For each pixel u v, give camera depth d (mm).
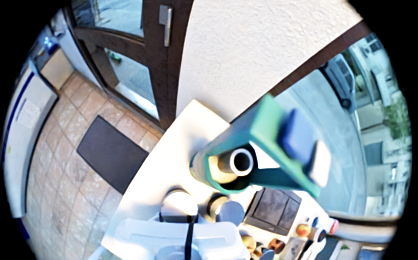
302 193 394
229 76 233
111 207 914
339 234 741
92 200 857
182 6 113
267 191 329
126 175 1008
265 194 326
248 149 178
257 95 237
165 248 121
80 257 594
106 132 999
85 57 445
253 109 70
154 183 269
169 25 155
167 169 282
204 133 319
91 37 235
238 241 151
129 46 263
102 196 903
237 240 153
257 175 149
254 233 315
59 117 794
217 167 185
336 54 95
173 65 275
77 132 889
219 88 282
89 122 950
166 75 337
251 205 312
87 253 666
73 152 849
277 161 63
